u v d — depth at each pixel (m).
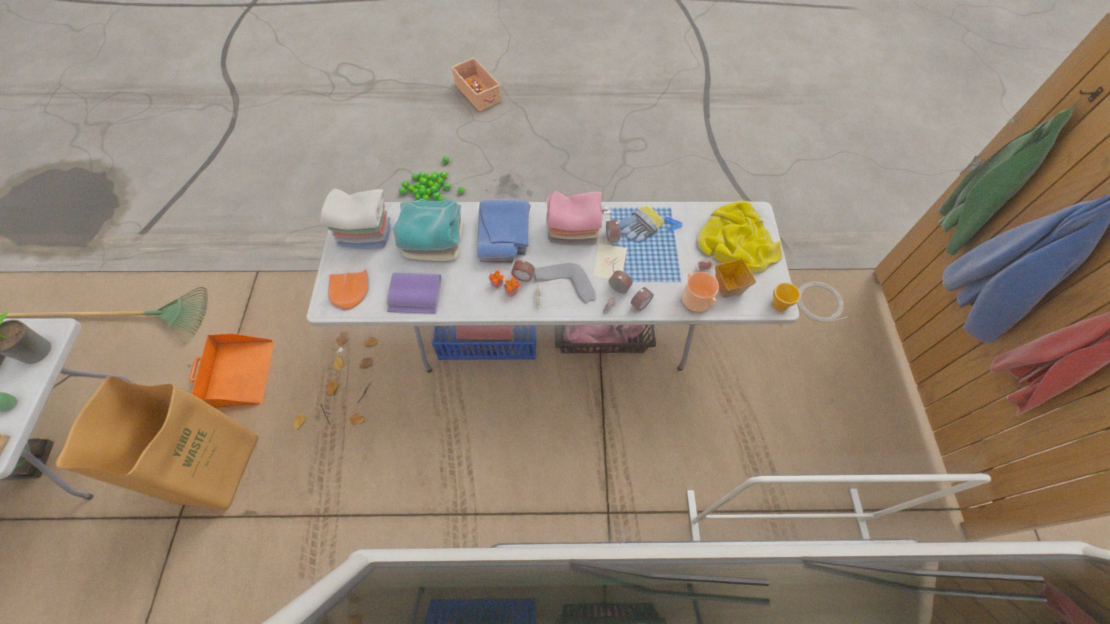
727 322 2.703
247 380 3.282
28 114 4.387
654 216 2.932
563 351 3.366
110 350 3.372
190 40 4.874
